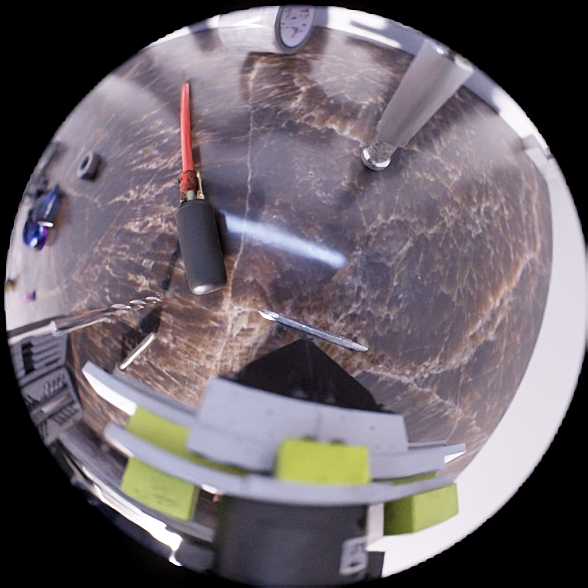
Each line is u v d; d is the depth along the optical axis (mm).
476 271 155
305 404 81
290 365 109
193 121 142
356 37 119
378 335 162
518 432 132
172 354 166
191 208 125
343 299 159
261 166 148
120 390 64
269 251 156
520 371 168
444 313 160
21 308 166
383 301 159
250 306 160
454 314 160
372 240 154
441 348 163
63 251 155
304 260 156
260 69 133
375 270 157
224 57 128
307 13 72
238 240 155
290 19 86
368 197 150
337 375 113
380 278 157
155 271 158
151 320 162
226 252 156
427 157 144
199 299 160
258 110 141
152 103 135
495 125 131
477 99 126
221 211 152
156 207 151
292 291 159
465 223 151
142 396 68
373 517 197
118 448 186
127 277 158
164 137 143
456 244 153
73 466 146
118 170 146
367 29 101
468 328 161
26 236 113
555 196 121
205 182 149
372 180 149
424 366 165
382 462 65
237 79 135
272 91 138
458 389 169
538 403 121
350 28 109
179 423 66
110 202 150
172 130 142
